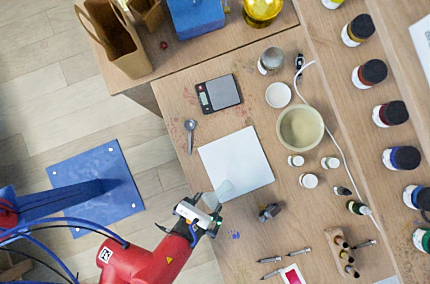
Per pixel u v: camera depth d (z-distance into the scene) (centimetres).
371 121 68.1
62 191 145.7
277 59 95.3
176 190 194.6
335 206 104.7
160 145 195.1
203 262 193.8
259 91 105.4
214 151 104.2
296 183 104.8
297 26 105.8
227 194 104.0
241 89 105.4
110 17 100.3
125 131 195.3
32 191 194.7
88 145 195.2
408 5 43.4
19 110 195.6
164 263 69.8
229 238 104.5
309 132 103.5
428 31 40.1
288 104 105.3
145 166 194.9
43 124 195.5
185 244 75.0
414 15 43.3
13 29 196.6
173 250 72.6
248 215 104.6
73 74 196.0
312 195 104.7
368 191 68.0
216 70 105.5
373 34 68.4
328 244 104.4
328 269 104.3
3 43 196.4
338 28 68.5
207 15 101.2
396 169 64.7
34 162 195.0
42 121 195.5
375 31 68.5
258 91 105.4
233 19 109.8
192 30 103.3
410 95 43.3
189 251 75.6
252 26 108.3
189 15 101.2
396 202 67.8
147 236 194.2
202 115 105.3
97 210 193.2
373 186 67.9
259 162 104.1
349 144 68.6
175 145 105.1
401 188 67.8
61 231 194.3
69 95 195.8
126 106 195.6
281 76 105.5
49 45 196.4
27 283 61.4
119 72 109.6
